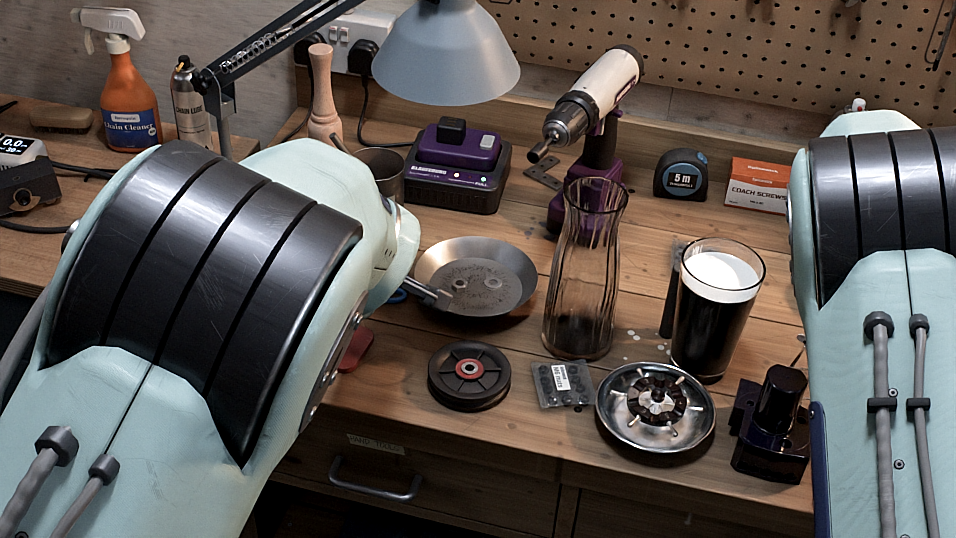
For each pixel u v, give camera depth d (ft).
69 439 1.004
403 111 4.844
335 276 1.111
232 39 4.938
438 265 3.989
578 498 3.653
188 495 1.050
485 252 4.049
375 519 5.063
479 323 3.808
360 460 3.780
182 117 4.659
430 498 3.815
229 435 1.082
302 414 1.139
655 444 3.368
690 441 3.367
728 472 3.301
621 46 4.026
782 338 3.825
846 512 1.357
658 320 3.871
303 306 1.062
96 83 5.326
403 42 2.831
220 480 1.077
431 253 3.977
